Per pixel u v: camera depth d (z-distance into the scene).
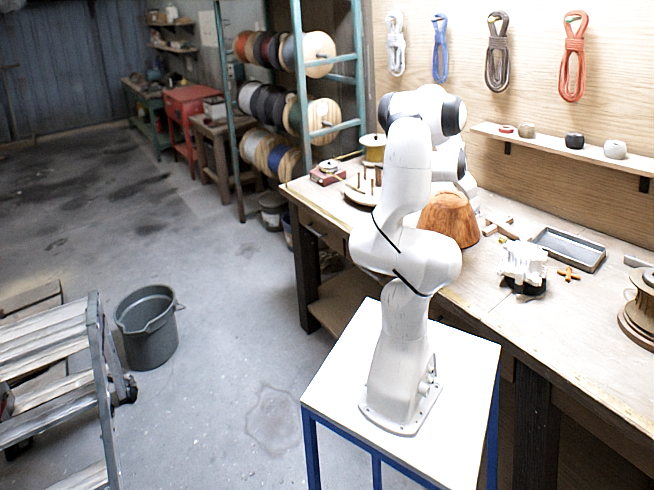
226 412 1.846
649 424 0.853
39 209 3.999
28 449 1.759
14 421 1.340
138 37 7.337
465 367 0.970
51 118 6.686
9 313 2.445
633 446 0.912
